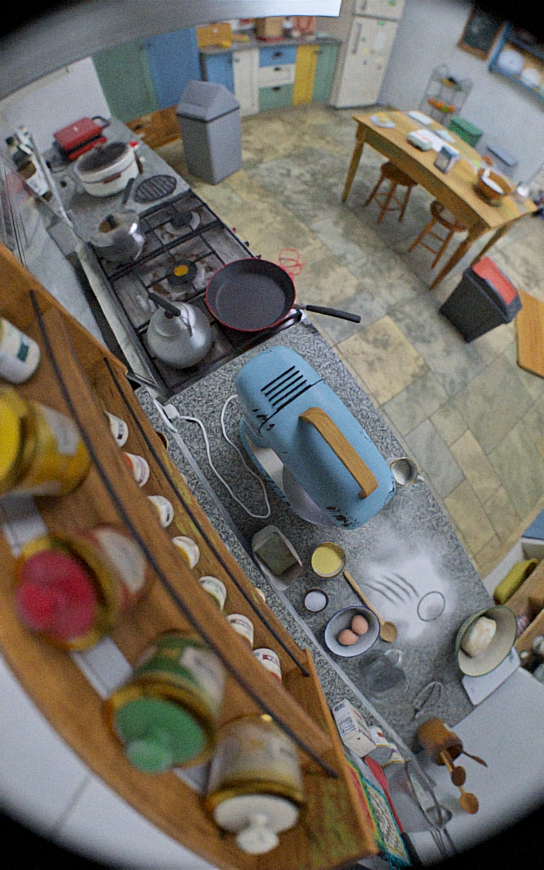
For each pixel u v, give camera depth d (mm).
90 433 232
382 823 190
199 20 121
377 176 2234
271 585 655
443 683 669
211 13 117
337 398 500
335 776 146
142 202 984
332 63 1940
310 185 2159
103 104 1070
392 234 2069
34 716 92
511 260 2109
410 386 1809
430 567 749
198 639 194
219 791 109
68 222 862
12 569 144
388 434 822
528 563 1361
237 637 208
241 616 349
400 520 776
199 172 2065
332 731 205
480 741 518
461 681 668
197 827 91
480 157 1372
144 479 373
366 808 195
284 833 97
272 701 192
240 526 764
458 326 1872
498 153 1841
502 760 407
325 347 868
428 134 1383
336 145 2328
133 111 1759
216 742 117
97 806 72
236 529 729
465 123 1940
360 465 428
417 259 2026
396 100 2455
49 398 237
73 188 1016
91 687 135
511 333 1935
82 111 1038
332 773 147
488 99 1622
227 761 137
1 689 88
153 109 1832
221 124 1626
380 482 474
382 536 766
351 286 1943
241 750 146
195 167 2029
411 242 2062
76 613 129
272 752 145
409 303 1935
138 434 403
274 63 1783
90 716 116
